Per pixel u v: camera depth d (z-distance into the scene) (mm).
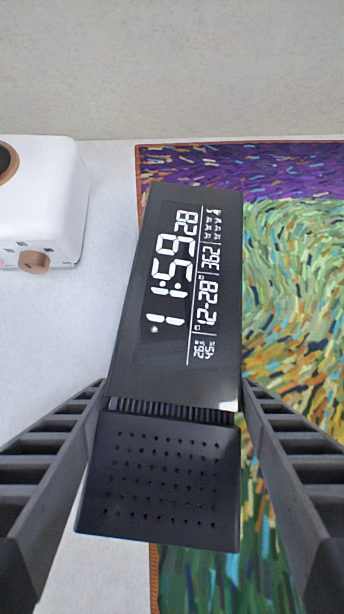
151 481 97
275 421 91
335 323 175
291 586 119
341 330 173
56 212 146
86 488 91
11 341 162
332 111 245
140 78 203
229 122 245
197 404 104
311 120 251
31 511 59
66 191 157
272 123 250
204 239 139
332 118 252
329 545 52
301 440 81
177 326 118
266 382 157
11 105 213
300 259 196
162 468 95
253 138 257
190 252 135
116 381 107
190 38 182
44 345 162
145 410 109
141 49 185
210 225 144
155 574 119
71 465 80
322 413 151
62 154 164
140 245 136
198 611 114
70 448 79
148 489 92
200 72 203
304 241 204
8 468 73
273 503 79
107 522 87
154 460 96
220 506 91
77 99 213
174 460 96
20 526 55
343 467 72
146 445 97
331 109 243
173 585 118
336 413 151
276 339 169
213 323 119
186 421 102
